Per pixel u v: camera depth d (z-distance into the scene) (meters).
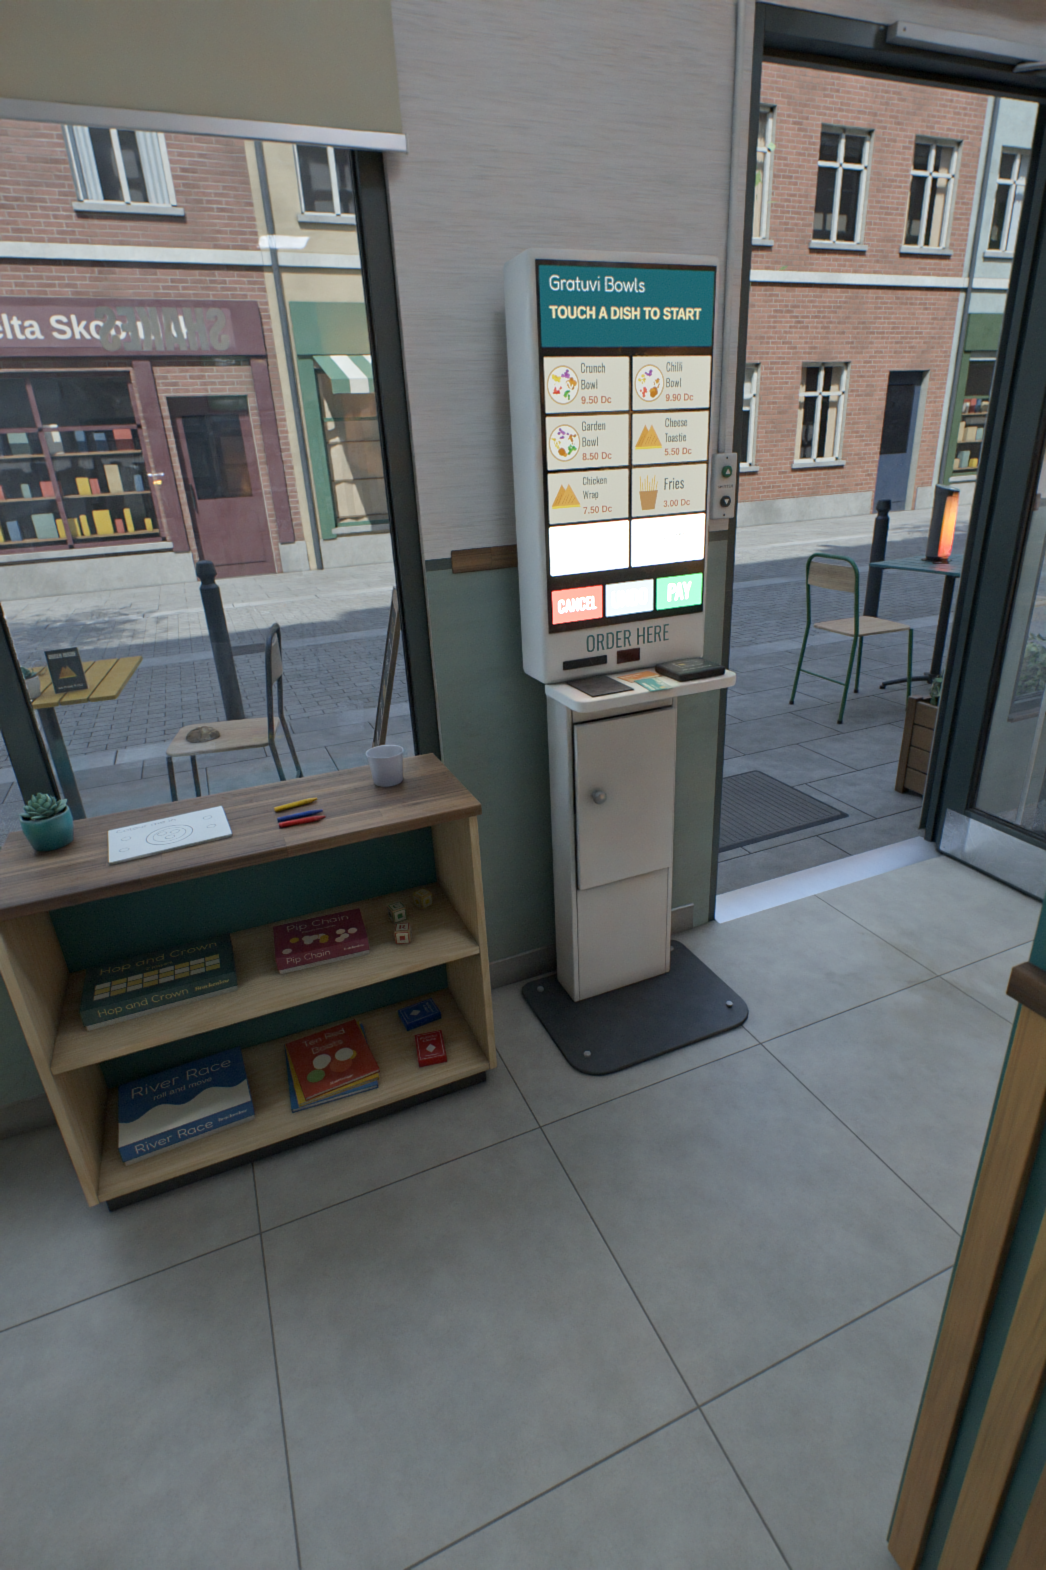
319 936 1.655
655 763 1.886
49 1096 1.404
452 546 1.701
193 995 1.533
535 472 1.531
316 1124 1.661
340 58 1.310
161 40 1.216
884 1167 1.574
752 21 1.574
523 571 1.678
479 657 1.815
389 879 1.879
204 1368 1.287
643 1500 1.095
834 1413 1.181
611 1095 1.786
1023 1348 0.736
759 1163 1.598
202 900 1.715
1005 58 1.800
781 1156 1.611
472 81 1.423
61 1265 1.469
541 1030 2.000
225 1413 1.223
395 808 1.537
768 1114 1.713
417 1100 1.784
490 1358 1.278
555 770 1.885
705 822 2.266
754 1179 1.564
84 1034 1.468
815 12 1.621
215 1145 1.615
